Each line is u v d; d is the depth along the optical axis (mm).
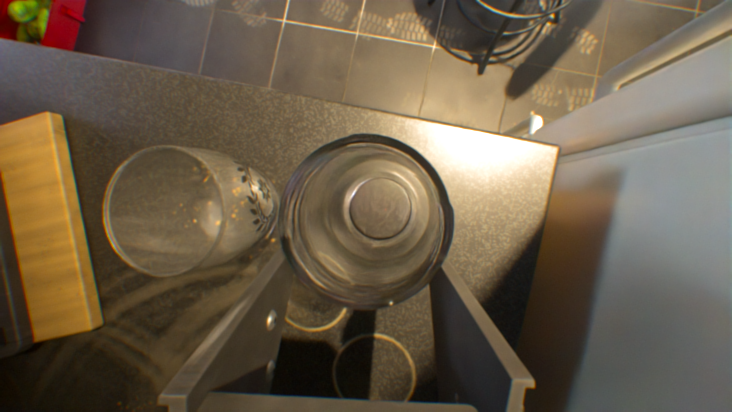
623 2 1074
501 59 1107
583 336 221
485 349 68
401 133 223
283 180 229
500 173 217
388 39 1140
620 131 237
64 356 242
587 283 229
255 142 231
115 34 1229
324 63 1158
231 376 65
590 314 219
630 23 1071
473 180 218
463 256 218
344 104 227
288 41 1170
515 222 215
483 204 217
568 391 224
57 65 246
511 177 216
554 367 246
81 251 233
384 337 222
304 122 228
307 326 226
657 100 202
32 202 231
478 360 72
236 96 233
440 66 1123
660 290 169
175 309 235
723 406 127
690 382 142
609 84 307
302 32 1166
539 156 215
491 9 823
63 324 228
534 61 1096
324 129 227
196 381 50
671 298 161
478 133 218
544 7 1095
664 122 199
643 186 196
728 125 161
